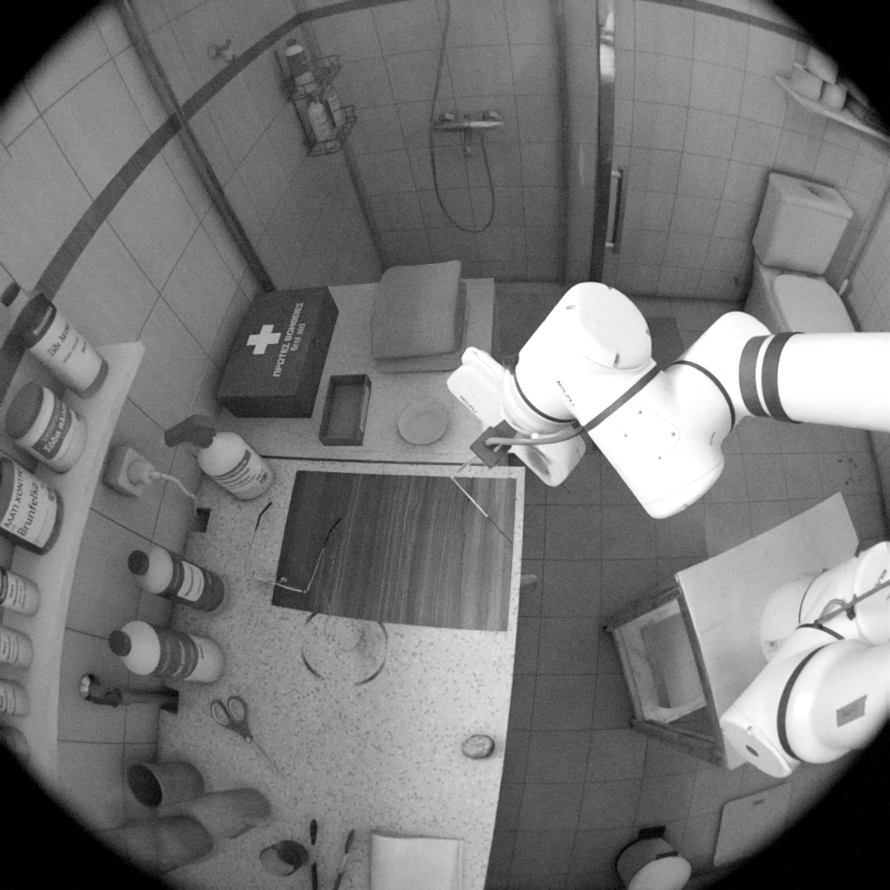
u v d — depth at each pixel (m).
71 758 0.439
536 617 1.530
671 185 1.537
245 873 0.514
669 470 0.421
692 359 0.462
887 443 1.403
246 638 0.755
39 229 0.467
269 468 0.888
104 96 0.510
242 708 0.691
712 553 1.511
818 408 0.335
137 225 0.684
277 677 0.715
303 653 0.732
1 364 0.436
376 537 0.813
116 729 0.567
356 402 0.949
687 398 0.434
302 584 0.790
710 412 0.429
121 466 0.650
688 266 1.881
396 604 0.753
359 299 1.085
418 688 0.682
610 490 1.698
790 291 1.445
